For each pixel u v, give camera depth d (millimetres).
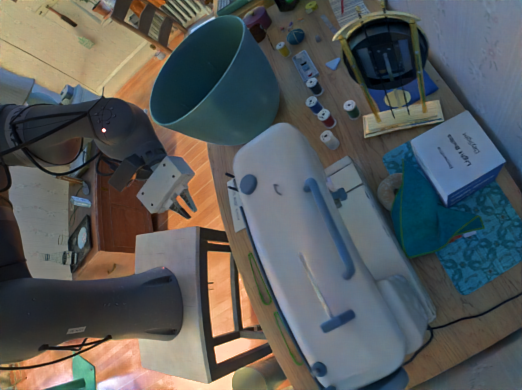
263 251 255
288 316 245
